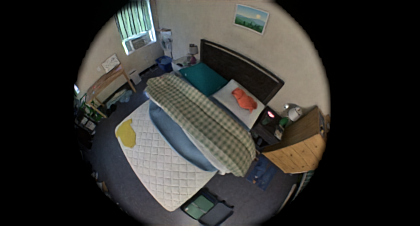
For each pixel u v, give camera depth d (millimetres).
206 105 1067
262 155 1450
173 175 822
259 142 1497
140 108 1215
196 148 960
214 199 1072
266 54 876
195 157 927
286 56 698
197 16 1079
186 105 1057
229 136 890
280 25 510
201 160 915
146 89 1215
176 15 1268
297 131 845
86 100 1059
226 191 1147
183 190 744
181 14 1196
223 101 1207
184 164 893
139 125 1084
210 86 1319
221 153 785
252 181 1202
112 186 912
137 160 857
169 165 875
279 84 925
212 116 1025
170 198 680
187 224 780
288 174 1171
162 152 942
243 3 576
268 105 1311
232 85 1303
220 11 828
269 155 1280
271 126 1093
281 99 1070
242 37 942
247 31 838
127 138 969
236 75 1379
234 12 739
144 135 1023
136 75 2093
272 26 586
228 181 1239
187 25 1332
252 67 1094
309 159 608
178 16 1266
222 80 1394
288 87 893
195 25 1241
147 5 1140
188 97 1141
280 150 1019
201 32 1286
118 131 999
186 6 1007
